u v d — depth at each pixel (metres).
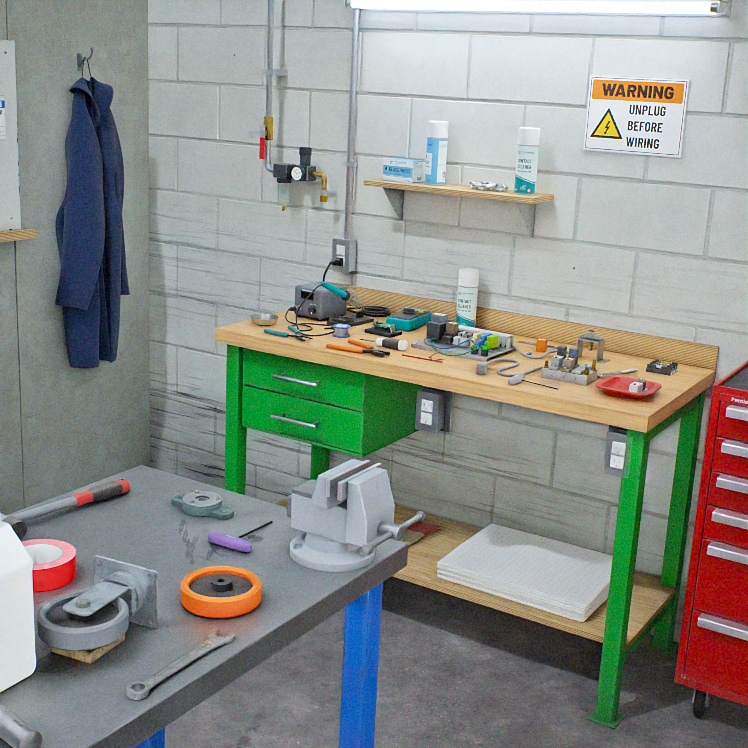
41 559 1.836
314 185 3.915
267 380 3.469
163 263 4.367
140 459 4.569
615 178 3.335
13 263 3.835
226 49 4.003
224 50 4.008
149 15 4.161
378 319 3.717
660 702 3.174
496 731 2.993
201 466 4.473
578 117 3.353
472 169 3.575
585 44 3.299
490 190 3.467
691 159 3.200
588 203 3.391
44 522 2.011
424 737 2.949
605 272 3.404
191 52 4.090
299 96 3.875
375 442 3.386
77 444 4.249
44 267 3.955
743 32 3.057
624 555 2.927
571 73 3.339
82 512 2.064
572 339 3.485
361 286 3.892
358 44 3.708
